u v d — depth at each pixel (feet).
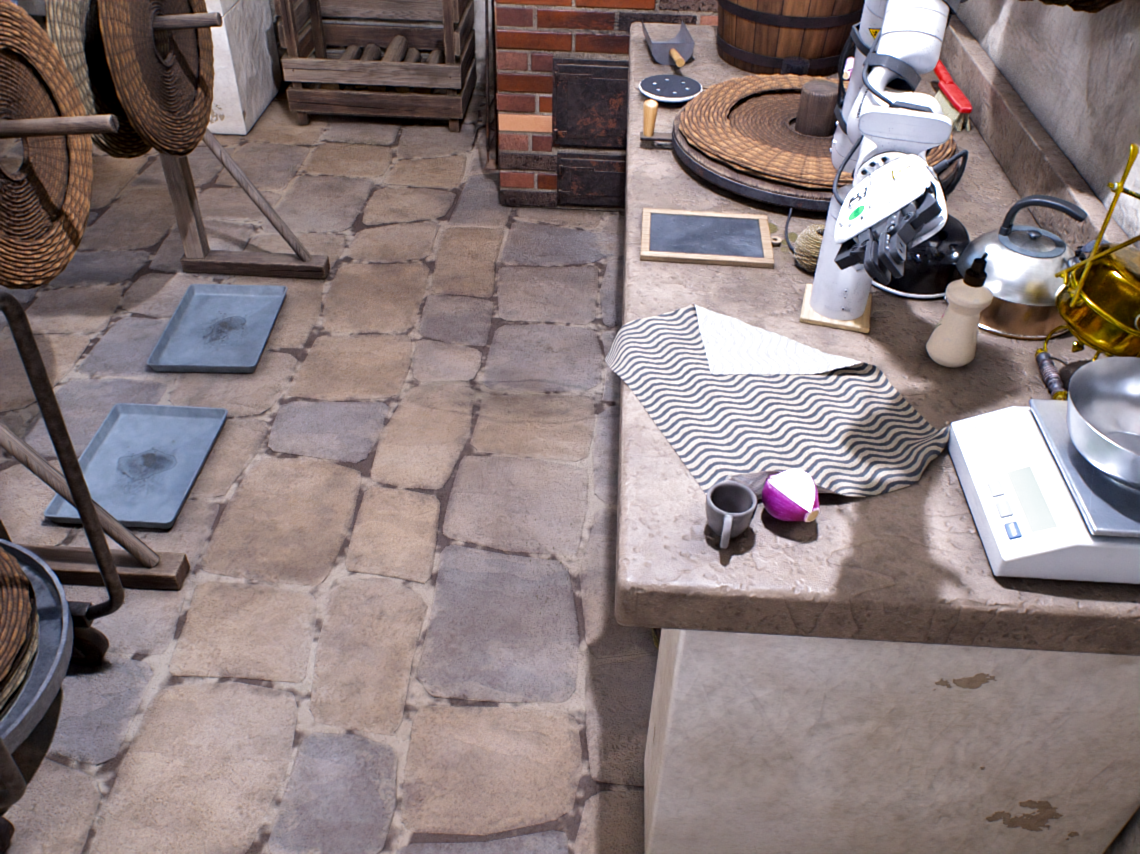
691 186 6.537
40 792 5.937
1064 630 3.894
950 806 5.029
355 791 5.988
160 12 7.783
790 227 6.137
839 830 5.242
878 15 4.144
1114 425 4.171
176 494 7.900
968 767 4.790
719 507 4.120
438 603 7.124
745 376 4.926
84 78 7.349
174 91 8.069
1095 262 4.479
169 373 9.147
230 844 5.725
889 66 3.661
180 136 8.063
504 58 10.663
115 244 10.915
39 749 6.162
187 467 8.146
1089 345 4.646
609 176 11.412
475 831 5.822
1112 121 5.685
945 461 4.478
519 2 10.274
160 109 7.761
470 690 6.564
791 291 5.561
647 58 8.362
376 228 11.336
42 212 6.665
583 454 8.417
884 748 4.722
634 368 4.953
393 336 9.695
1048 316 5.159
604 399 9.012
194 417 8.618
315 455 8.326
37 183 6.621
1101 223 5.515
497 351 9.538
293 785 6.010
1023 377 4.988
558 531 7.708
